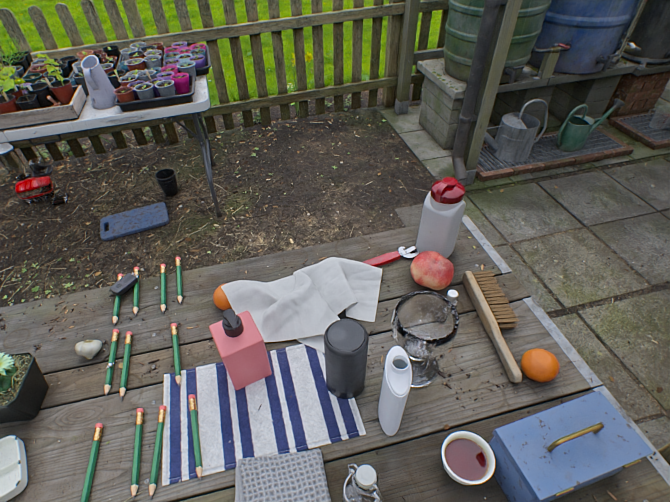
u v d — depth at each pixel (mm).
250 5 2613
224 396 762
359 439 695
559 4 2412
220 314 904
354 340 645
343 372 672
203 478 662
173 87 1829
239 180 2709
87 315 920
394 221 2336
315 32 2833
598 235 2168
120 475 671
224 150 3005
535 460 563
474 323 853
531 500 553
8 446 706
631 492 615
